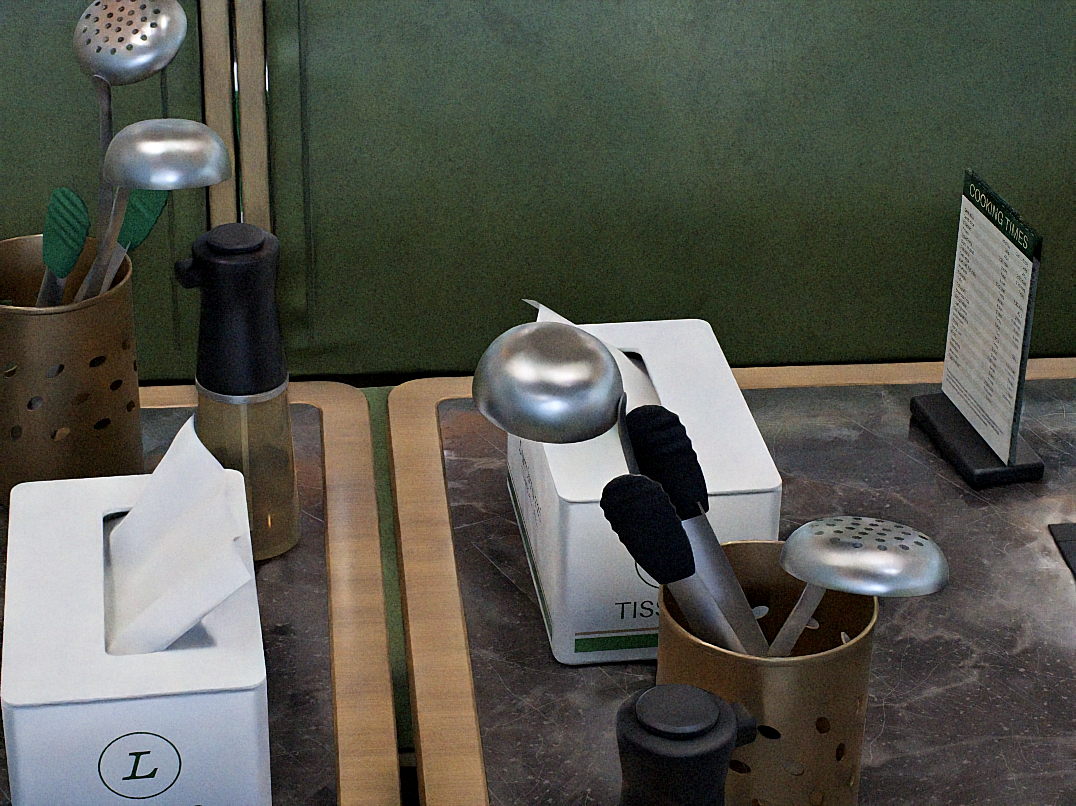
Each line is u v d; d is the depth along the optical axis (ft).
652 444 3.673
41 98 6.948
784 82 7.147
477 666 4.268
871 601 3.682
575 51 7.055
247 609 3.794
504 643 4.331
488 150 7.132
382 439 7.066
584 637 4.237
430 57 7.021
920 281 7.452
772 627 3.876
